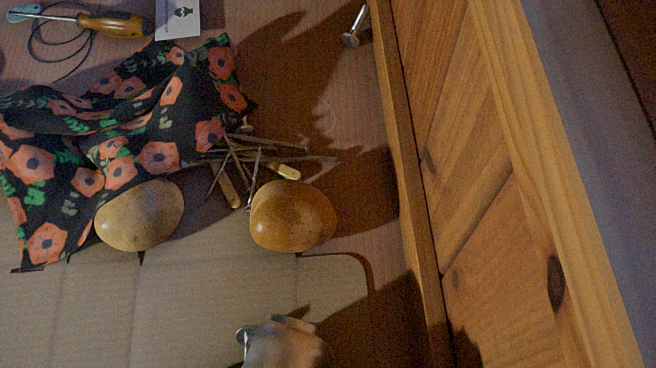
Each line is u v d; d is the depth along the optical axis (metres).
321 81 0.595
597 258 0.122
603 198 0.128
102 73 0.605
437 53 0.380
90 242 0.504
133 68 0.607
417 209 0.454
